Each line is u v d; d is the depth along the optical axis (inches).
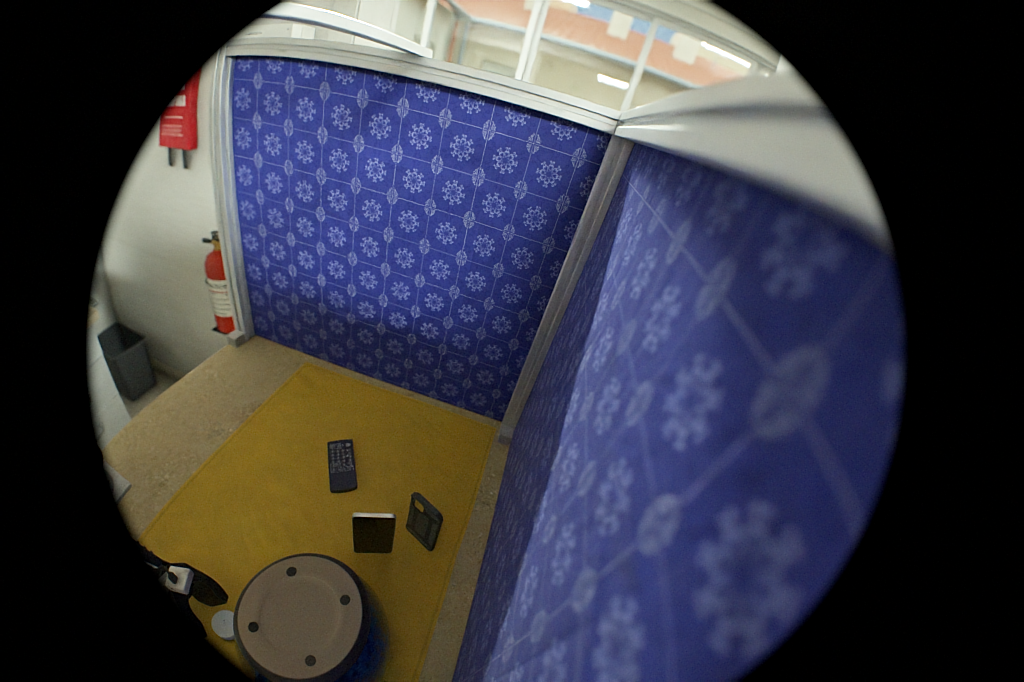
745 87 4.90
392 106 26.50
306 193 31.92
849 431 3.35
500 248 31.24
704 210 9.10
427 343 38.69
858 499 2.91
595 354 15.90
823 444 3.66
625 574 7.01
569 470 13.82
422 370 41.00
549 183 27.53
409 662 22.32
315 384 40.26
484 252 31.74
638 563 6.70
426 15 81.95
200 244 47.27
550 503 14.87
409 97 25.92
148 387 61.99
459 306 35.31
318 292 37.95
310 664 14.63
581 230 27.52
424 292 35.26
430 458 36.51
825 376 3.94
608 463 10.18
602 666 6.31
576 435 14.53
